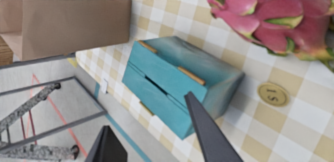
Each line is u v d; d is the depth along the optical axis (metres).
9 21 0.453
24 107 1.949
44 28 0.311
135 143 1.290
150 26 0.369
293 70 0.213
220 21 0.272
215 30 0.277
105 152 0.077
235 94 0.257
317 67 0.199
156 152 1.157
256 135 0.239
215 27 0.277
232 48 0.260
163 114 0.241
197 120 0.059
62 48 0.332
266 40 0.190
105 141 0.081
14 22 0.459
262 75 0.235
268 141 0.230
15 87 3.822
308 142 0.204
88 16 0.353
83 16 0.347
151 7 0.367
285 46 0.184
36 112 2.844
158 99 0.247
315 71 0.200
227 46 0.265
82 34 0.351
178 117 0.225
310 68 0.203
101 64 0.492
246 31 0.193
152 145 1.180
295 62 0.212
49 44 0.319
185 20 0.313
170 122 0.234
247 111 0.247
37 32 0.306
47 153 1.783
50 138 2.429
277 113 0.224
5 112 4.562
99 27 0.369
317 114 0.199
